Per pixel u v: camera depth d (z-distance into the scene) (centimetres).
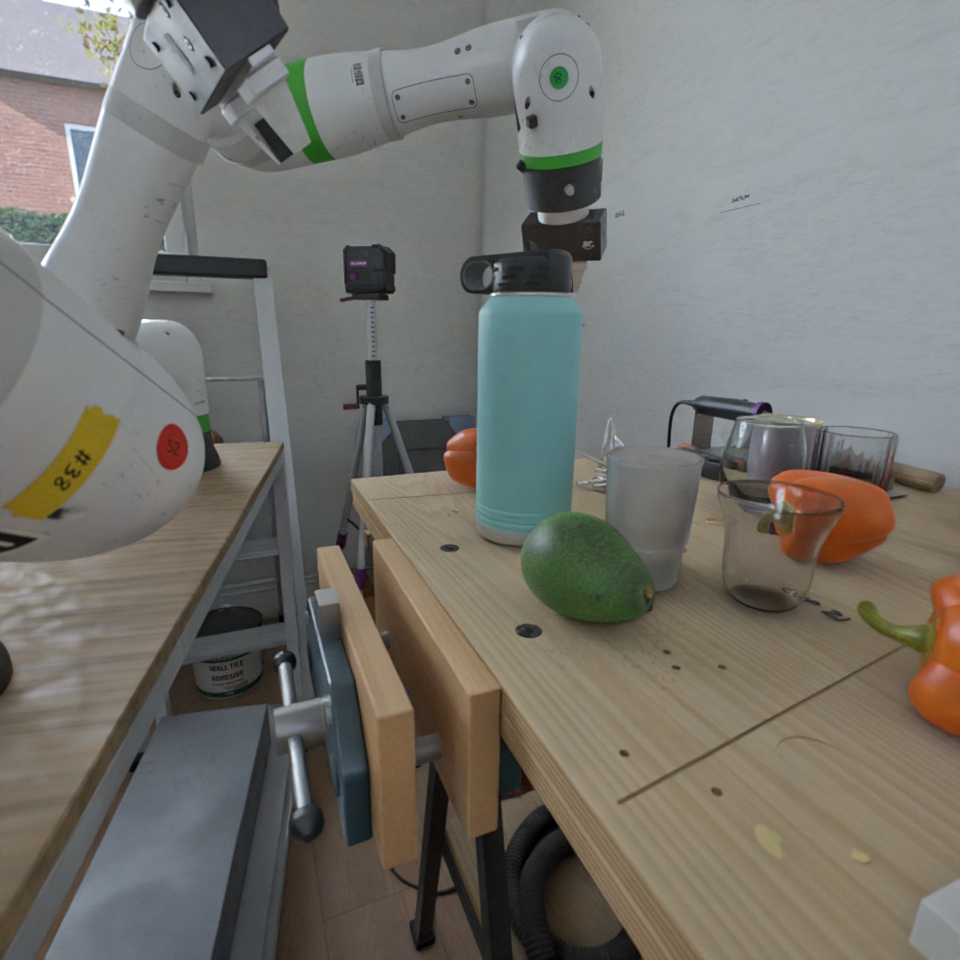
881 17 75.5
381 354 197.1
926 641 27.9
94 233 64.9
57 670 39.7
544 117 62.8
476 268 50.6
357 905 102.7
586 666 31.9
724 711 28.3
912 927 18.1
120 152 61.8
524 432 46.0
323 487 200.7
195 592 51.9
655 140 116.8
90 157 63.2
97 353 22.8
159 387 26.9
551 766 25.5
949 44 68.8
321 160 80.8
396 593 43.3
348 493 158.9
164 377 28.1
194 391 92.0
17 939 24.1
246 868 93.2
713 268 105.7
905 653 33.7
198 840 87.7
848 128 80.7
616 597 32.7
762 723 27.6
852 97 79.8
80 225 64.7
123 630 45.1
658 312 120.5
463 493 65.4
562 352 44.9
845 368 84.2
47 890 26.5
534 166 67.1
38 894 25.9
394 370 200.4
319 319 186.1
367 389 143.7
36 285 20.3
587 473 75.5
